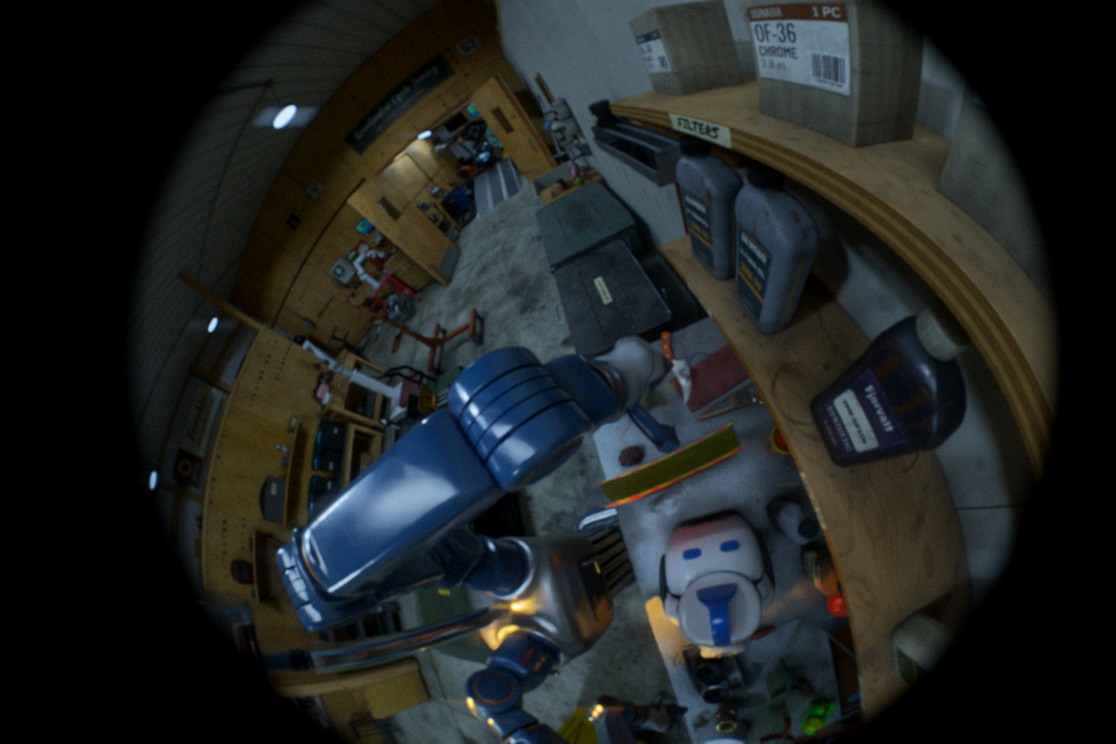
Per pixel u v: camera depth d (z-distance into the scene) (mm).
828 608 291
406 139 2442
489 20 1390
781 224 192
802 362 299
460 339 2971
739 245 285
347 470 2128
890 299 198
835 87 52
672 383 808
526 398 131
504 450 118
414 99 2001
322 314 4124
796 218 185
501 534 1623
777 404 293
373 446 2712
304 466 1848
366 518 102
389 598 169
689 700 289
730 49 130
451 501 110
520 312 2711
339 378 2459
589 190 1631
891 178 55
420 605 1031
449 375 1859
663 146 575
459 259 4206
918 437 90
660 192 860
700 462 468
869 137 62
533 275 2938
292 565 92
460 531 429
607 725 182
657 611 498
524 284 2926
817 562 331
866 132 60
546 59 859
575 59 609
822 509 209
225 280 1847
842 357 273
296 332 4094
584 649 362
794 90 77
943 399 74
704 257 408
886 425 126
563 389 152
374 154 2392
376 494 109
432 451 121
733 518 481
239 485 959
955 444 115
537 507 1674
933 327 74
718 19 101
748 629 239
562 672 957
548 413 128
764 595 296
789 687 170
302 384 2222
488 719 147
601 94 687
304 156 1776
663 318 926
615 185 1518
